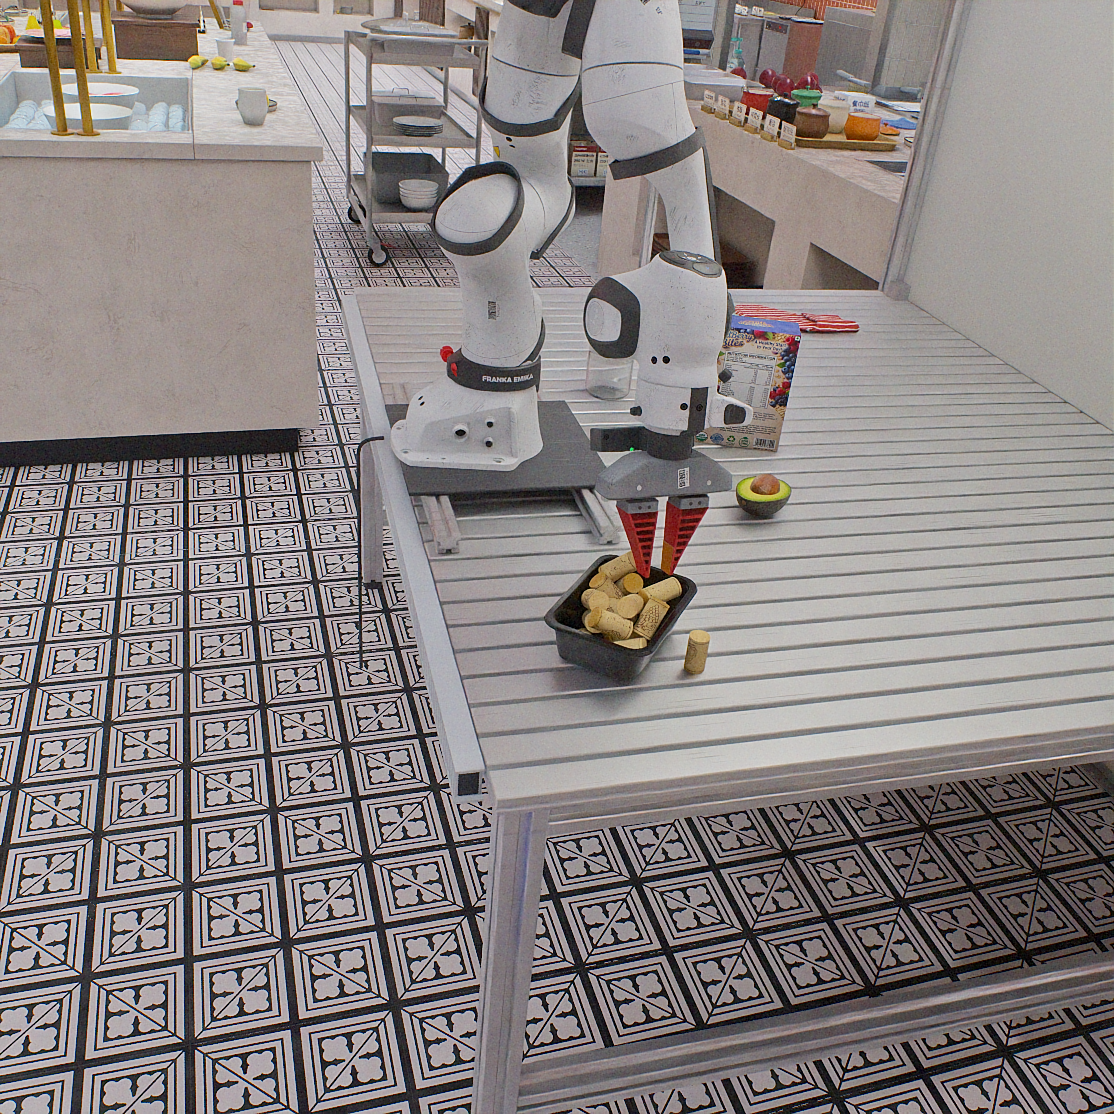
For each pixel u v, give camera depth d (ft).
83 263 8.915
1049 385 6.854
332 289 14.883
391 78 32.663
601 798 3.399
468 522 4.754
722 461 5.544
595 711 3.705
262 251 9.291
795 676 4.021
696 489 3.942
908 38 22.168
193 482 9.825
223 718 7.104
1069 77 6.504
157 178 8.742
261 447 10.391
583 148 19.265
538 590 4.330
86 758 6.671
